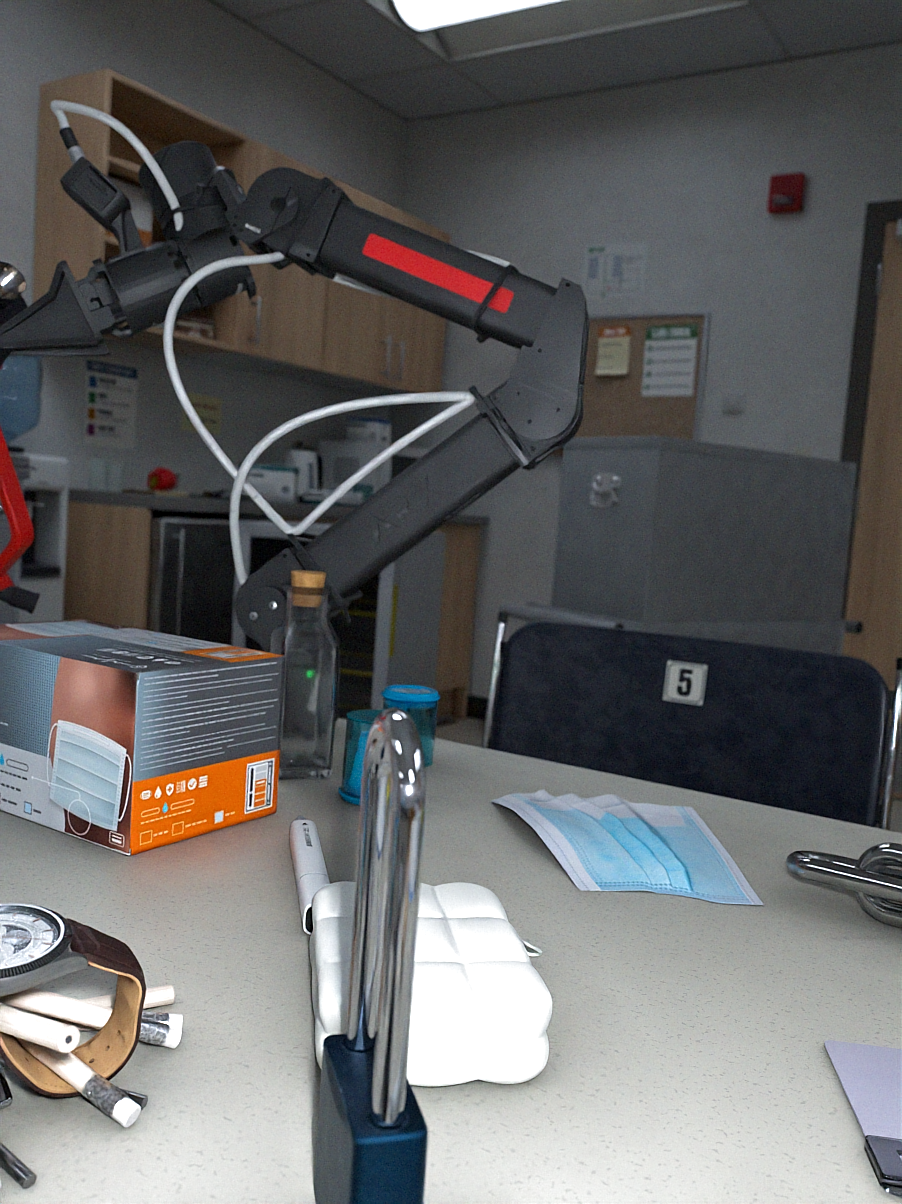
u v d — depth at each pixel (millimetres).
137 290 812
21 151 3212
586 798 716
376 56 4137
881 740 1205
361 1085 265
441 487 809
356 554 823
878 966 475
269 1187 293
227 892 507
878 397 3774
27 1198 282
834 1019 420
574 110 4375
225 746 596
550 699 1386
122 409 3631
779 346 3963
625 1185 305
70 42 3314
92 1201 282
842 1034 407
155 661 576
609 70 4112
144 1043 364
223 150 3613
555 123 4423
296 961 437
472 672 4736
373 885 278
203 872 531
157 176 800
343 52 4122
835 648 2260
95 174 800
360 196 4095
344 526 823
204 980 414
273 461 4305
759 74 3967
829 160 3844
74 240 3165
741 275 4030
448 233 4722
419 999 348
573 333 769
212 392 3981
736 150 4023
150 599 3076
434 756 814
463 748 848
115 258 818
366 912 278
